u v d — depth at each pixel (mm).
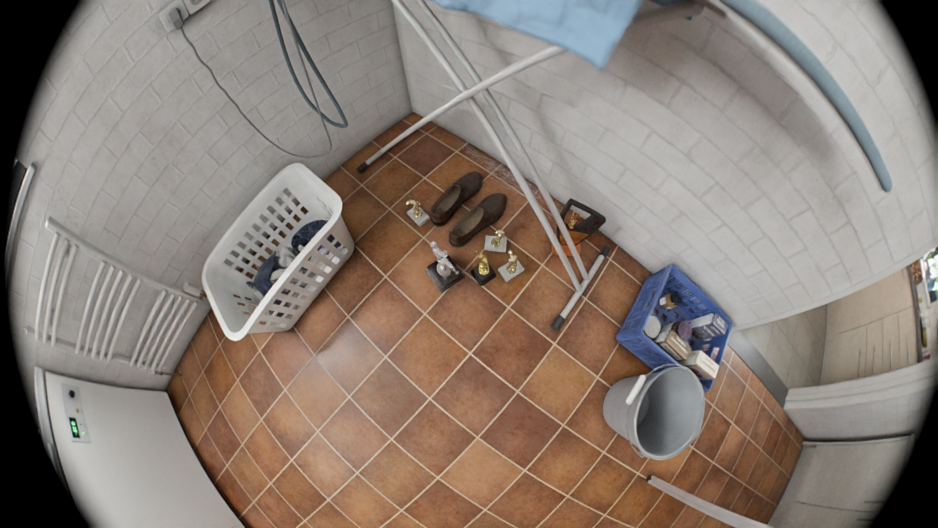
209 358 731
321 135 908
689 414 550
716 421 690
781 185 342
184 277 631
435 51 475
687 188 584
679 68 377
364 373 782
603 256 934
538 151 915
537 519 595
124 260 342
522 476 665
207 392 669
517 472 671
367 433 704
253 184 764
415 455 686
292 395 727
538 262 946
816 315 836
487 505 621
